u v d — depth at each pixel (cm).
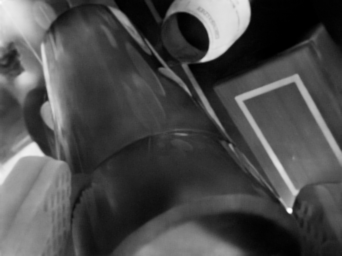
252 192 8.4
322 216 8.8
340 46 40.7
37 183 8.8
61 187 9.9
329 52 40.4
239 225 8.3
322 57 39.0
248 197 8.2
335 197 9.2
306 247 9.4
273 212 8.5
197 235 8.1
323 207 8.9
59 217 9.7
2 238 7.3
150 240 7.8
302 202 10.0
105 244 8.2
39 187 8.7
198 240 8.2
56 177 9.3
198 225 8.0
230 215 8.1
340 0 38.6
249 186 8.6
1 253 7.0
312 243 9.2
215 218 8.0
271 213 8.5
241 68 44.1
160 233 7.8
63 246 10.7
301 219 10.0
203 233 8.1
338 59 41.5
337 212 8.8
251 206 8.2
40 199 8.4
